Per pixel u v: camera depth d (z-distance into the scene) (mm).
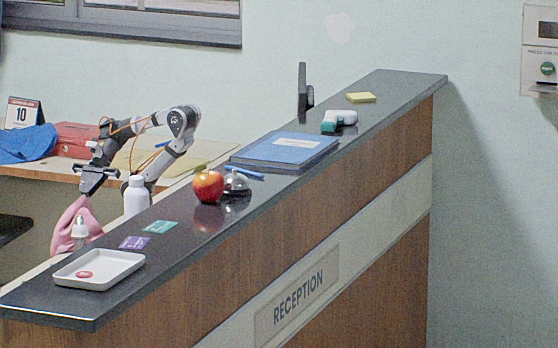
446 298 5714
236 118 5843
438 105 5542
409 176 5357
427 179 5548
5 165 5582
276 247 4352
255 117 5813
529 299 5598
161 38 5849
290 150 4502
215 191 4071
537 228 5522
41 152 5646
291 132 4685
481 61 5446
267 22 5702
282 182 4273
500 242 5585
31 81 6126
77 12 6150
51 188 6176
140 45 5913
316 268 4639
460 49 5462
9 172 5574
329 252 4725
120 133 4809
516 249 5569
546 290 5566
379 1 5527
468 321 5705
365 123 4857
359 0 5553
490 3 5383
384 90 5258
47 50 6065
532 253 5551
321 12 5616
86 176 4768
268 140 4601
